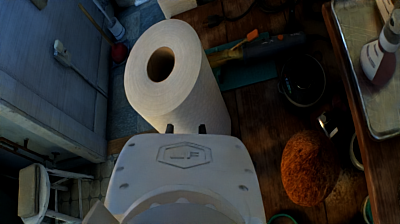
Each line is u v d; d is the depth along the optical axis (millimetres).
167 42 346
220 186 131
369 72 252
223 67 569
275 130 495
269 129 500
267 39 514
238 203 120
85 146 1447
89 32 1678
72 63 1461
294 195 369
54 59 1302
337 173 346
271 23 566
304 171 336
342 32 282
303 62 454
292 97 446
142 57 354
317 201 355
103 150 1626
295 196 368
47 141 1329
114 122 1713
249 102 530
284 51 511
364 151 255
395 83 255
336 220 410
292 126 486
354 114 273
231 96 547
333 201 421
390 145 244
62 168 1721
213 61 540
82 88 1534
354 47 285
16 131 1177
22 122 1059
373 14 287
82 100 1520
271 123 502
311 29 529
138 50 360
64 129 1285
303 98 437
